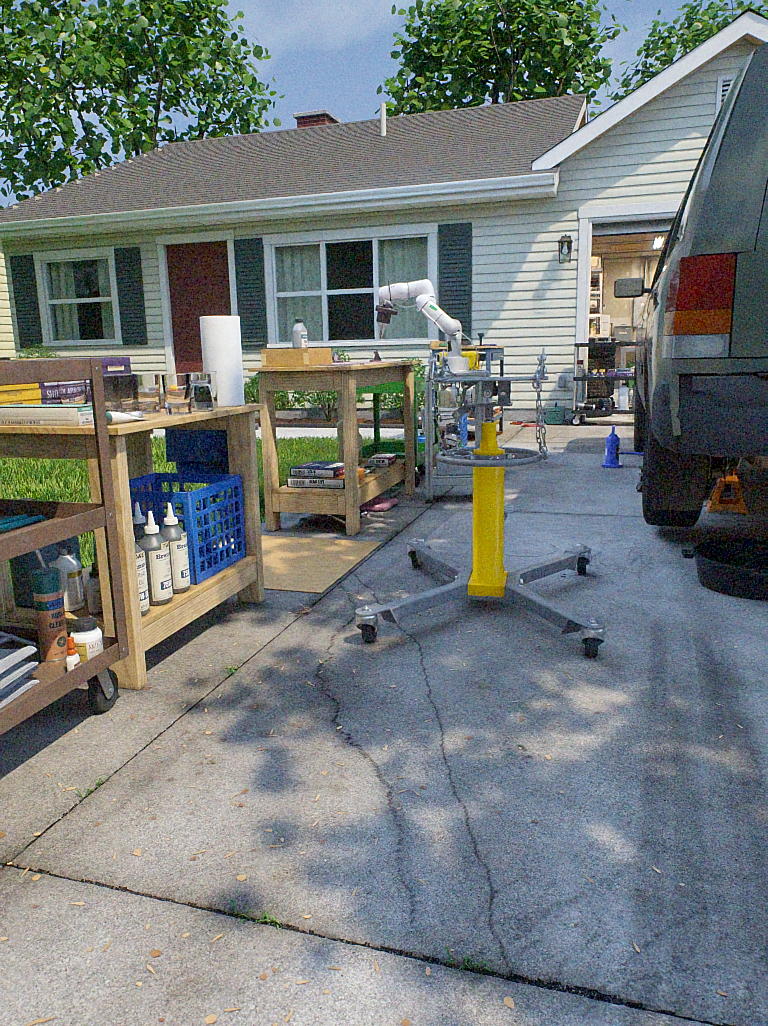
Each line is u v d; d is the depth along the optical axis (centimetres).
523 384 872.7
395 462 443.8
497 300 862.4
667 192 789.1
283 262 951.0
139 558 197.2
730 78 750.5
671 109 773.4
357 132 1228.4
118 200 1006.5
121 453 184.3
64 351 1051.6
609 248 1327.3
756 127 219.7
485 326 872.3
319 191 866.6
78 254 1012.4
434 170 875.5
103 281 1034.9
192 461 270.5
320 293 926.5
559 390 862.9
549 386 864.4
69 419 185.1
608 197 807.5
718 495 383.7
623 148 793.0
